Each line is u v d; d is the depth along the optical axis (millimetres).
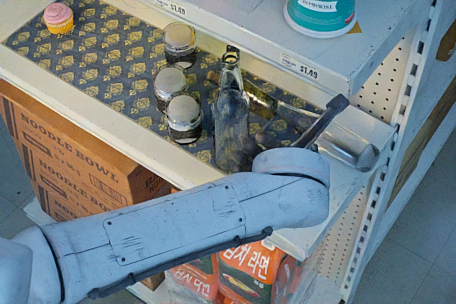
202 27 882
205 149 1158
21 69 1292
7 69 1293
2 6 1417
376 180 1324
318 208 687
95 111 1219
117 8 1398
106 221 602
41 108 1455
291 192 677
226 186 665
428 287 1946
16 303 362
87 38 1341
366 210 1416
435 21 967
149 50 1314
